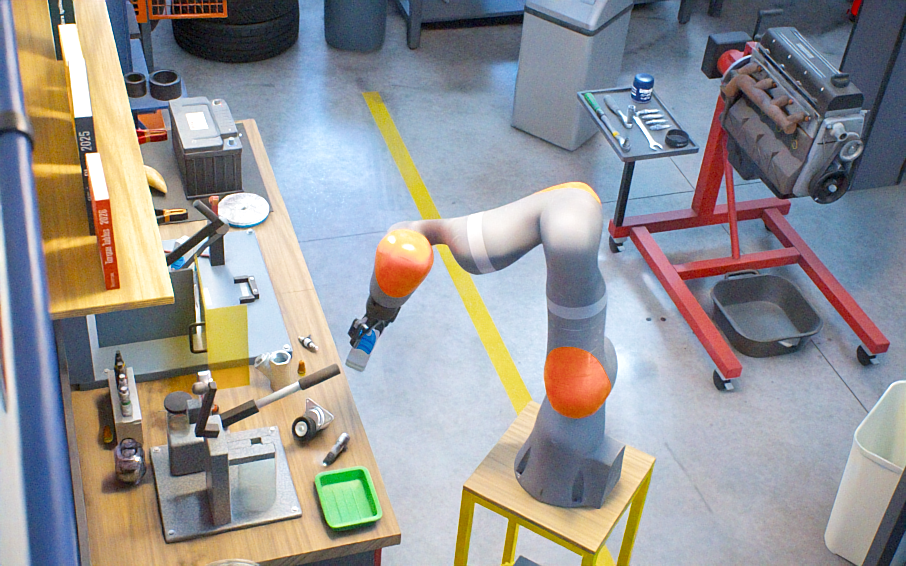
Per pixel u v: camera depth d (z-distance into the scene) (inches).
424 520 163.02
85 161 96.47
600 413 122.54
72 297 95.17
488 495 125.46
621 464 126.12
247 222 148.83
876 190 227.92
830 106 166.98
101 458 120.68
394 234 112.94
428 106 239.71
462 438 174.49
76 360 124.47
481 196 218.58
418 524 162.45
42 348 31.32
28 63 119.95
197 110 154.03
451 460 171.24
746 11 277.79
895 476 150.10
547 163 227.72
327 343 135.03
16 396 30.41
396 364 184.90
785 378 188.38
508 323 193.56
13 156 37.28
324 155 224.84
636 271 205.52
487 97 243.63
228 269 141.49
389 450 171.86
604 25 217.12
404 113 237.25
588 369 114.24
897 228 219.43
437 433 174.89
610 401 182.07
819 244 214.44
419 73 248.76
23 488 28.29
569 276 108.17
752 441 177.96
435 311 194.54
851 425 181.80
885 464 149.87
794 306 197.62
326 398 128.74
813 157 170.45
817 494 171.26
